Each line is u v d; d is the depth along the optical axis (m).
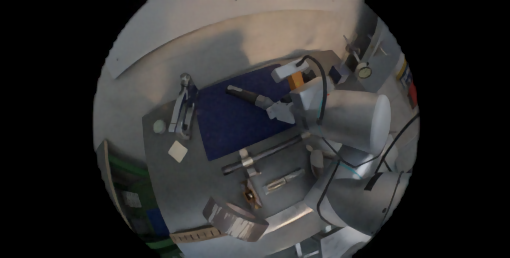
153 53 0.370
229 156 0.439
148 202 0.967
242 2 0.334
